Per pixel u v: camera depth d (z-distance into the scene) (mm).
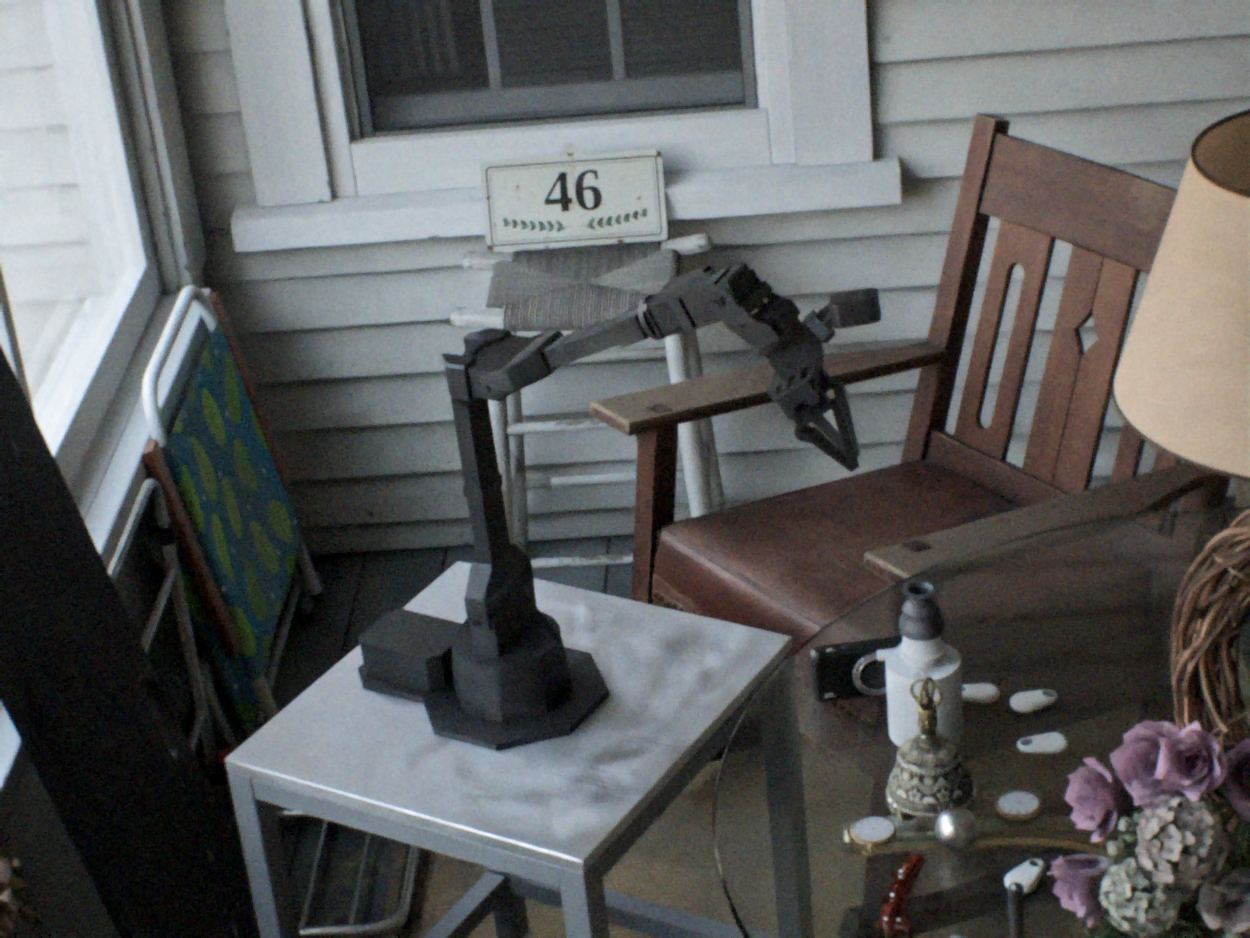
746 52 4213
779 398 2487
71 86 3847
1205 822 2206
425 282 4403
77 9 3908
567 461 4550
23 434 3066
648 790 2758
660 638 3026
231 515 4044
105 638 3154
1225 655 2435
